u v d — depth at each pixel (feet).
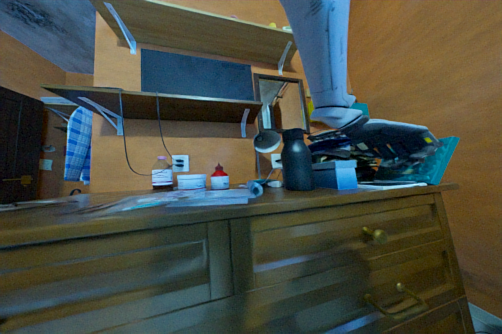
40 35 3.411
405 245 0.814
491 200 1.429
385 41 2.226
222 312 0.543
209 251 0.559
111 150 1.716
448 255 0.889
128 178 1.720
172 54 1.704
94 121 1.713
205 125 2.037
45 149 3.875
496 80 1.358
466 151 1.555
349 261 0.710
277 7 2.670
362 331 0.676
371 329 0.689
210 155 1.998
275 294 0.600
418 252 0.832
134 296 0.494
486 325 1.486
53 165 4.030
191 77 1.724
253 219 0.620
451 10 1.587
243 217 0.614
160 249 0.540
